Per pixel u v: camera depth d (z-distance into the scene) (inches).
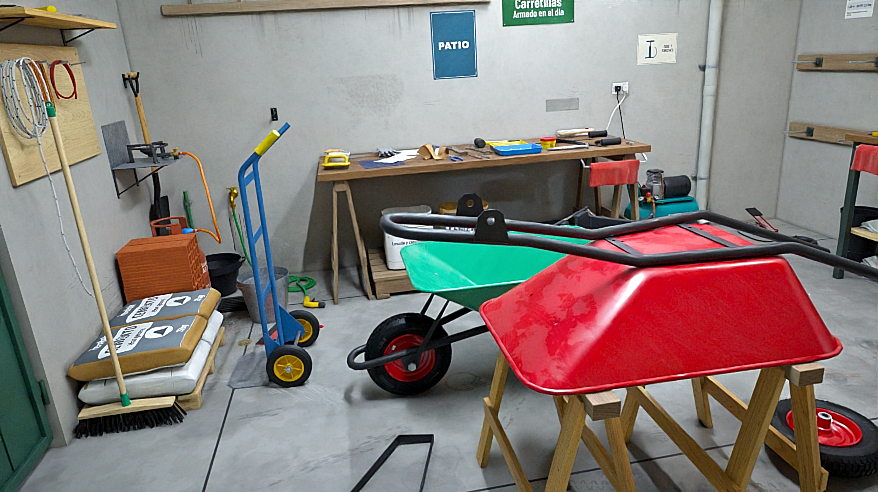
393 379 97.68
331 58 147.34
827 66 158.45
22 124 83.88
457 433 89.02
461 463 82.42
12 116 83.26
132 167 121.66
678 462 80.11
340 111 151.50
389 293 140.80
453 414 93.80
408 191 161.03
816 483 64.26
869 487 73.75
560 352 57.41
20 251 84.58
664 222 71.93
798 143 172.90
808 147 169.38
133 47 138.49
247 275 134.77
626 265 61.35
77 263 101.70
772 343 58.23
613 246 66.71
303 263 161.47
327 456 85.54
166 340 95.92
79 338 99.39
